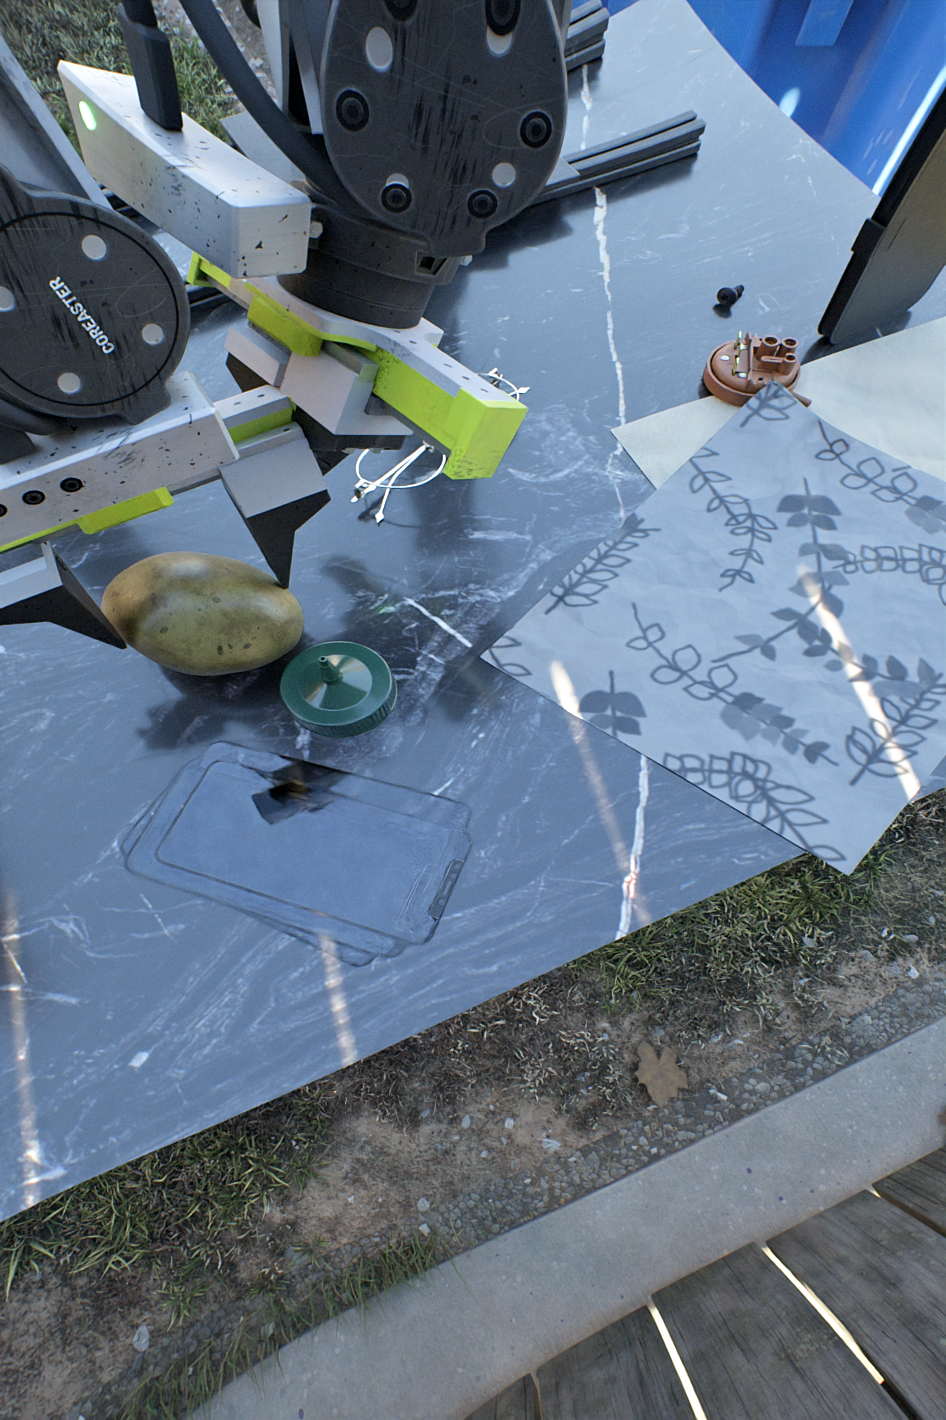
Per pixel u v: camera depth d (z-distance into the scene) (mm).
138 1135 357
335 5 194
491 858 400
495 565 466
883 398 503
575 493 483
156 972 384
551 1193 1043
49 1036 374
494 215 228
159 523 484
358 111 206
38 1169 352
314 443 335
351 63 200
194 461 259
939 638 436
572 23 629
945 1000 1116
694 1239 1009
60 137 217
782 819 402
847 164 1085
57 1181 350
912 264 482
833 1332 749
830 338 511
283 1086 364
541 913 389
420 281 292
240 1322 994
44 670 448
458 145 213
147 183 244
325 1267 1015
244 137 585
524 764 418
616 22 656
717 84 628
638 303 541
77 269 208
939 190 431
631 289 547
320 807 411
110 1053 371
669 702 428
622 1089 1080
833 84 1048
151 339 231
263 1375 973
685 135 583
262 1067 367
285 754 425
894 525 465
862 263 458
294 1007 376
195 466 261
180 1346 988
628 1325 901
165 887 400
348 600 460
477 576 463
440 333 327
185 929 392
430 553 470
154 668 447
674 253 560
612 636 444
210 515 485
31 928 394
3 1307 1011
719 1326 824
